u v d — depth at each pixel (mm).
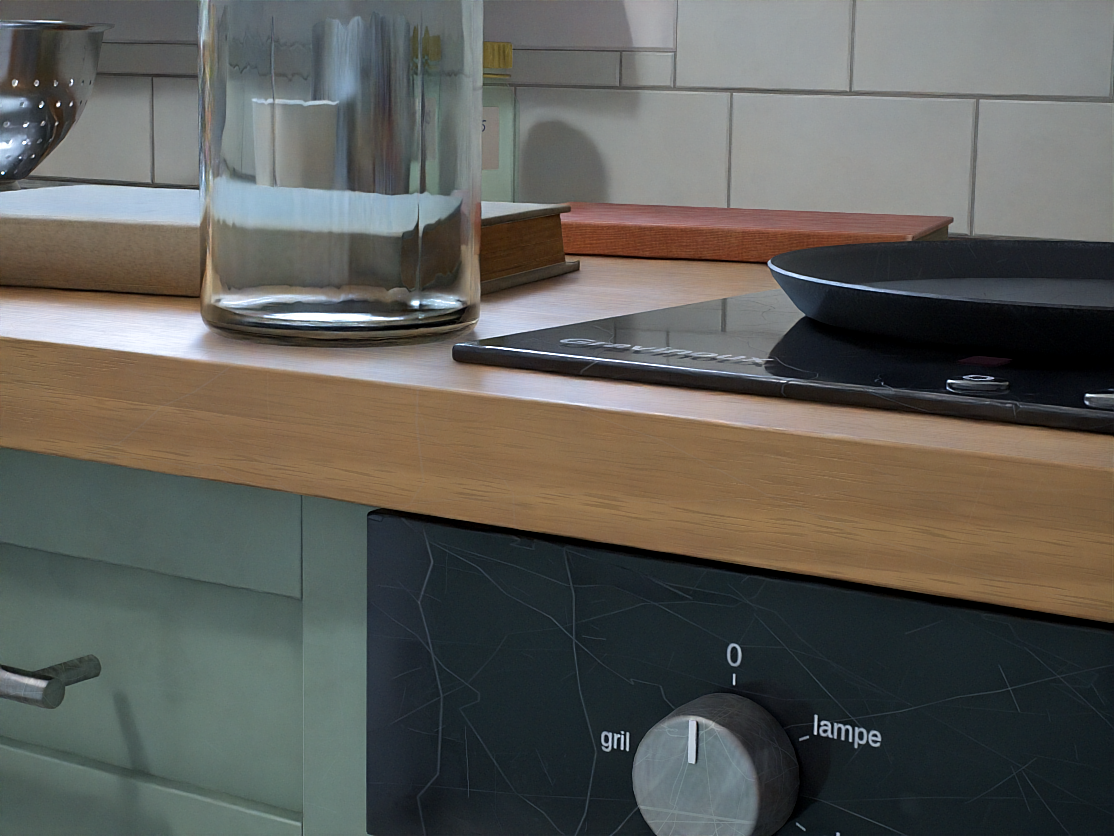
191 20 1474
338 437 654
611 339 698
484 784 648
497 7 1339
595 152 1312
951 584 551
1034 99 1161
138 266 844
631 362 649
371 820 674
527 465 617
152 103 1504
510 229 913
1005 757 555
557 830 635
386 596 659
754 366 643
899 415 596
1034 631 547
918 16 1189
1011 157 1171
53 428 719
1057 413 577
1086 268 872
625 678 616
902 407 601
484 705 644
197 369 681
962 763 562
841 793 583
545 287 907
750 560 582
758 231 1023
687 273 976
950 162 1190
